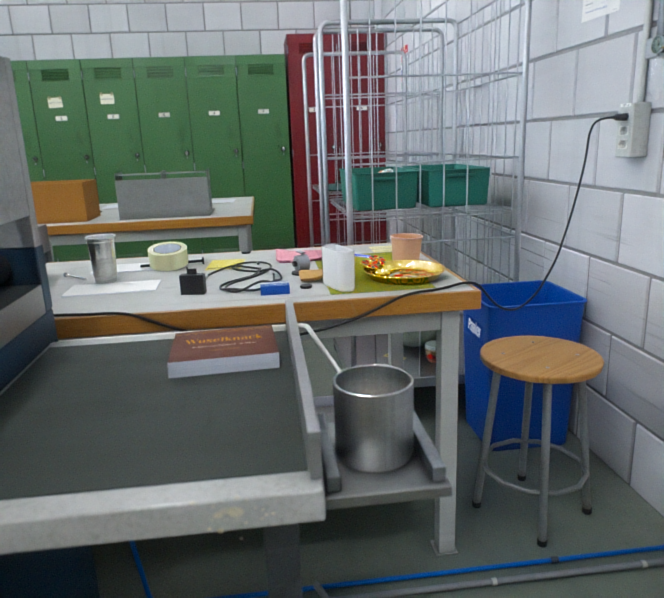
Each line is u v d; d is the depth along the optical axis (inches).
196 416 31.52
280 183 193.25
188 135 186.25
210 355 37.67
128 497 24.55
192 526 24.28
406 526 66.64
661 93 61.86
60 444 29.09
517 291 87.54
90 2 191.92
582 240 79.16
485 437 67.05
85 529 23.76
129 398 34.12
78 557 47.88
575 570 57.94
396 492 25.90
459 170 91.24
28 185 42.63
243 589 58.19
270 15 199.02
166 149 186.55
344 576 59.38
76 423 31.26
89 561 50.49
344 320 54.36
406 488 26.08
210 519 24.29
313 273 59.53
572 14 77.94
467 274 125.54
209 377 36.74
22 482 25.87
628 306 69.99
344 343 108.22
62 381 37.03
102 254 61.19
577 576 58.16
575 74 78.40
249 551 63.57
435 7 135.44
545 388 59.94
